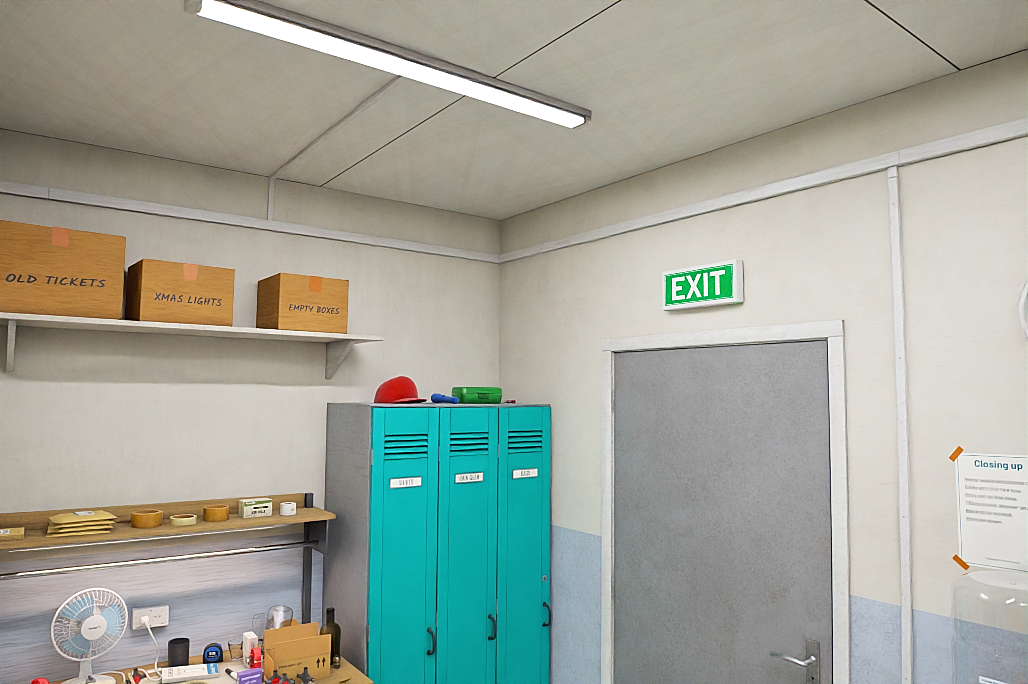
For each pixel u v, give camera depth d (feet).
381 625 8.562
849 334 6.870
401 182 9.783
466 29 5.617
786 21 5.411
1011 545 5.616
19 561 7.570
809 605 7.037
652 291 9.027
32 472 7.705
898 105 6.582
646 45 5.845
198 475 8.778
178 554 8.573
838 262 7.004
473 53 6.022
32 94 6.812
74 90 6.736
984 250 5.918
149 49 5.929
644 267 9.163
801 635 7.084
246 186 9.365
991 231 5.880
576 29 5.602
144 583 8.319
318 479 9.722
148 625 7.994
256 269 9.383
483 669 9.411
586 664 9.601
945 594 6.003
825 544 6.944
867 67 6.140
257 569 9.140
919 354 6.316
